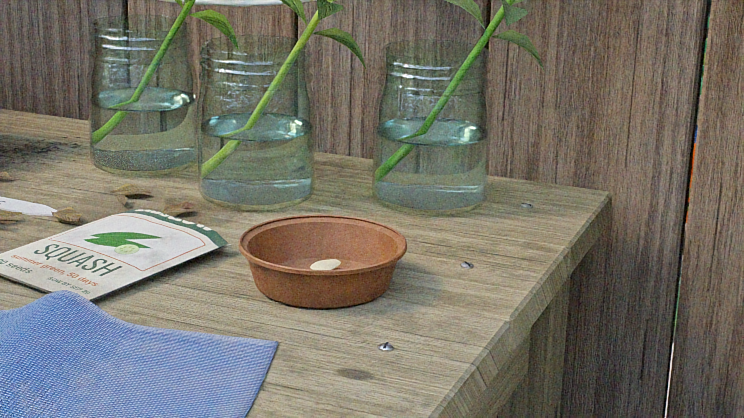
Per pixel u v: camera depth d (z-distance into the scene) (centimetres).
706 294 81.5
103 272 62.2
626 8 78.3
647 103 79.5
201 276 64.0
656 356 84.0
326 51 87.2
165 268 63.3
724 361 82.2
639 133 80.2
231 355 54.6
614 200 82.1
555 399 82.4
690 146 79.4
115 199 76.0
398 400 51.2
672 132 79.4
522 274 65.4
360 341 56.7
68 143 88.1
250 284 63.1
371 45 85.7
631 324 84.0
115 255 64.1
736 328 81.3
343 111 88.0
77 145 87.3
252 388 51.6
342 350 55.7
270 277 60.0
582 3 79.3
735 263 80.1
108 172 81.5
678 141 79.4
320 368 53.9
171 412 49.4
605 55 79.7
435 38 83.8
